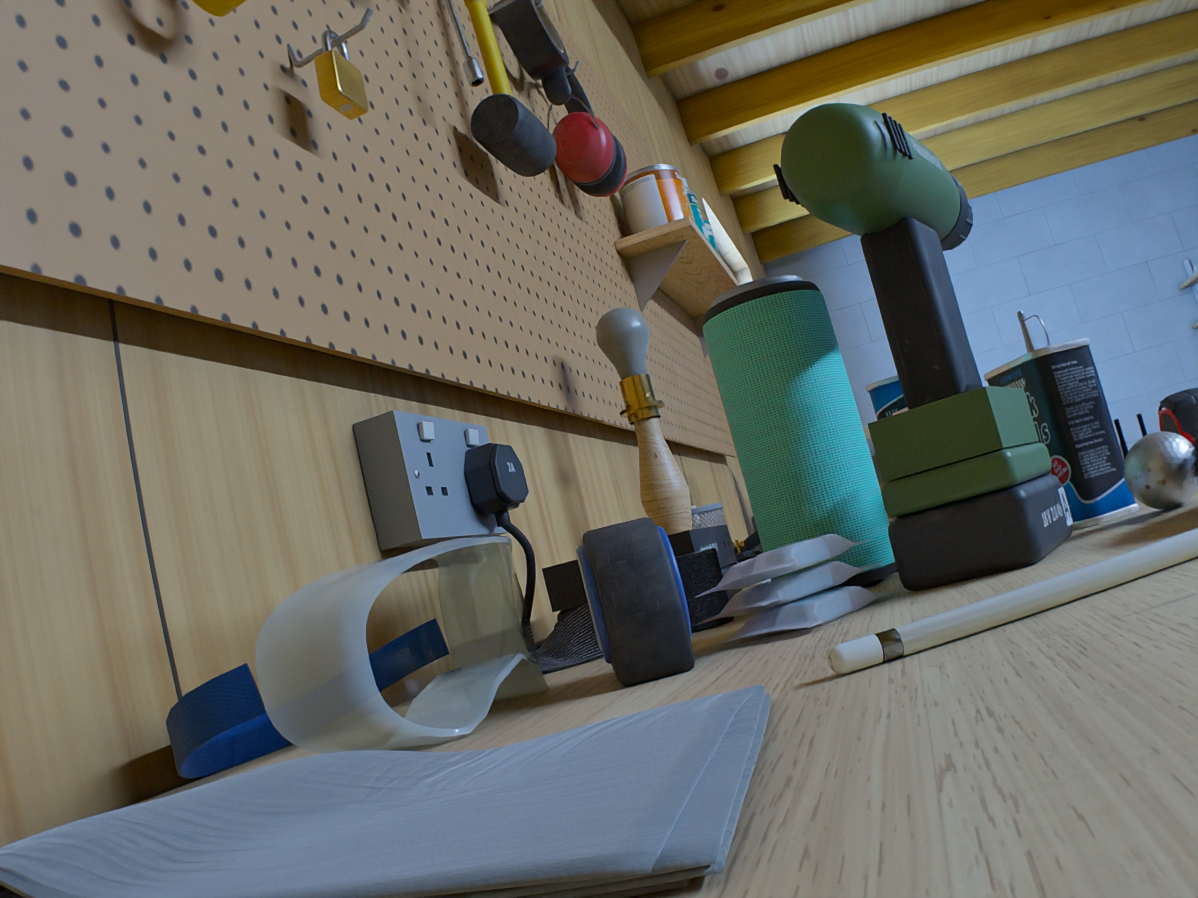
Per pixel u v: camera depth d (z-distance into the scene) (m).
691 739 0.195
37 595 0.342
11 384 0.355
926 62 3.039
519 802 0.175
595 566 0.386
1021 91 3.497
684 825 0.141
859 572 0.535
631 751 0.198
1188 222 4.547
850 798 0.149
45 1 0.383
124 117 0.425
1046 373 0.524
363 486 0.611
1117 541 0.400
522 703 0.413
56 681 0.339
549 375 0.959
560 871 0.127
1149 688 0.156
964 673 0.222
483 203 0.910
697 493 1.641
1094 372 0.527
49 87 0.377
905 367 0.462
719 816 0.141
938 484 0.433
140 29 0.450
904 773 0.154
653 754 0.190
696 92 3.263
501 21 1.095
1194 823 0.096
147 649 0.392
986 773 0.140
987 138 4.097
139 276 0.413
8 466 0.344
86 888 0.161
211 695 0.336
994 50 3.387
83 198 0.386
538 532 0.884
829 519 0.538
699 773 0.165
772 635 0.430
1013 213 4.835
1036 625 0.257
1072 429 0.518
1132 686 0.161
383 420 0.610
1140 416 1.084
